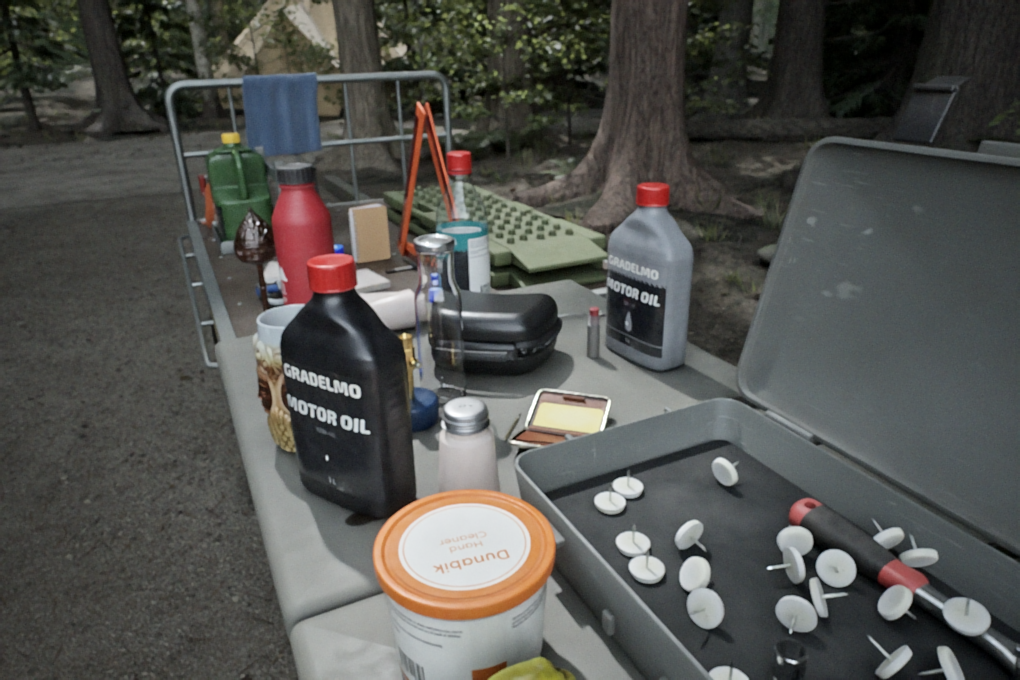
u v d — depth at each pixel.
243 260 1.269
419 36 7.027
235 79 2.239
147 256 4.241
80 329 3.145
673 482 0.615
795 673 0.404
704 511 0.576
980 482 0.496
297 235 0.879
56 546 1.762
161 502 1.925
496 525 0.468
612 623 0.475
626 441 0.640
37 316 3.306
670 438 0.662
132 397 2.514
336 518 0.626
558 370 0.900
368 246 1.821
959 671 0.414
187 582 1.632
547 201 5.100
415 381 0.879
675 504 0.585
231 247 1.930
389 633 0.502
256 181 1.998
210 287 1.661
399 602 0.412
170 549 1.742
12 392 2.572
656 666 0.437
